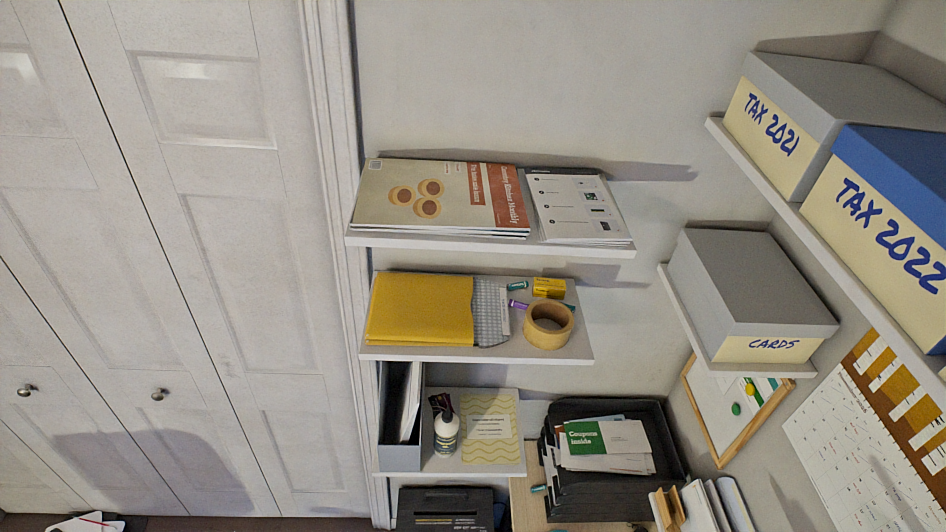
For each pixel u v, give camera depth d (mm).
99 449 1626
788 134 668
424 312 983
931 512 673
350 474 1804
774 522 999
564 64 815
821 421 883
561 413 1471
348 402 1493
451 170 878
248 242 1073
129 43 788
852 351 824
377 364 1327
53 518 1944
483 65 811
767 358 897
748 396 1093
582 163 943
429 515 1723
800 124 639
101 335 1254
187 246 1070
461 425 1317
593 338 1294
